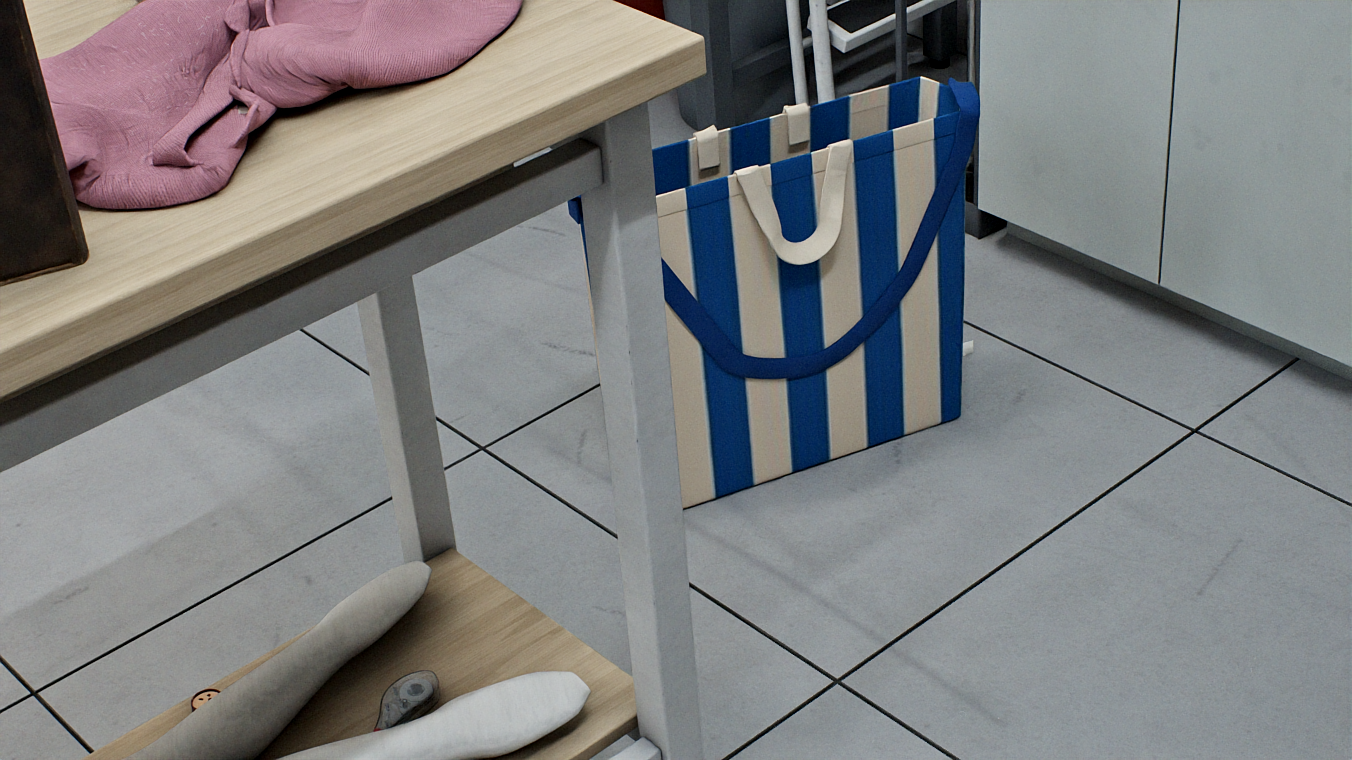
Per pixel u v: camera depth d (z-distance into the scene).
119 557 2.368
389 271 1.351
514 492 2.419
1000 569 2.242
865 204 2.275
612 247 1.482
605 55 1.395
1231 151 2.401
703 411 2.309
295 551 2.359
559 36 1.426
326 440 2.535
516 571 2.296
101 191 1.259
